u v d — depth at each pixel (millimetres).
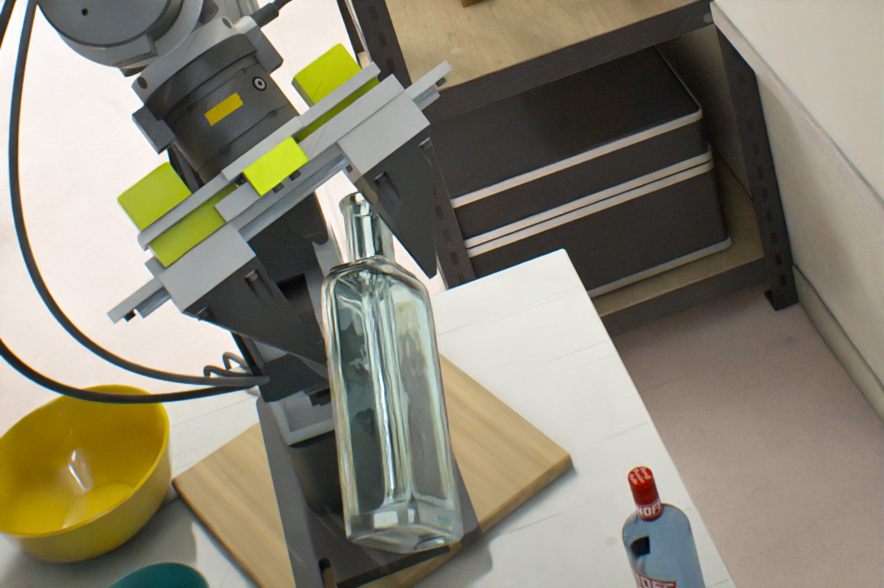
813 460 2069
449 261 2151
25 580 1195
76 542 1144
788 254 2276
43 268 2876
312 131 809
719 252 2301
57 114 3338
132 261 2825
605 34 2059
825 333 2221
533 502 1136
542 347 1269
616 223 2236
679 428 2174
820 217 2068
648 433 1164
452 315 1328
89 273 2827
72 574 1188
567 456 1150
